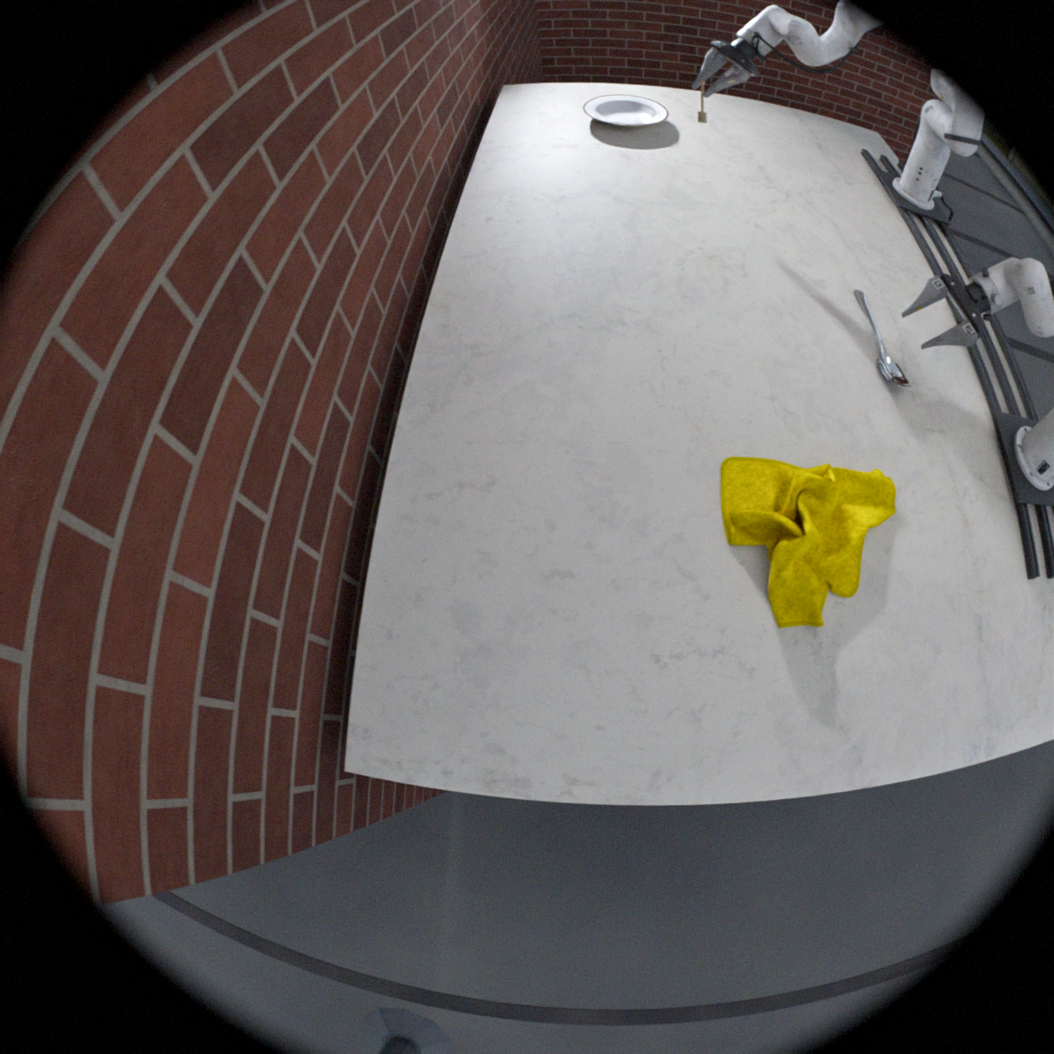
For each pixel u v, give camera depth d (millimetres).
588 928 1195
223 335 411
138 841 270
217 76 277
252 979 1092
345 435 705
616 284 843
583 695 615
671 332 799
